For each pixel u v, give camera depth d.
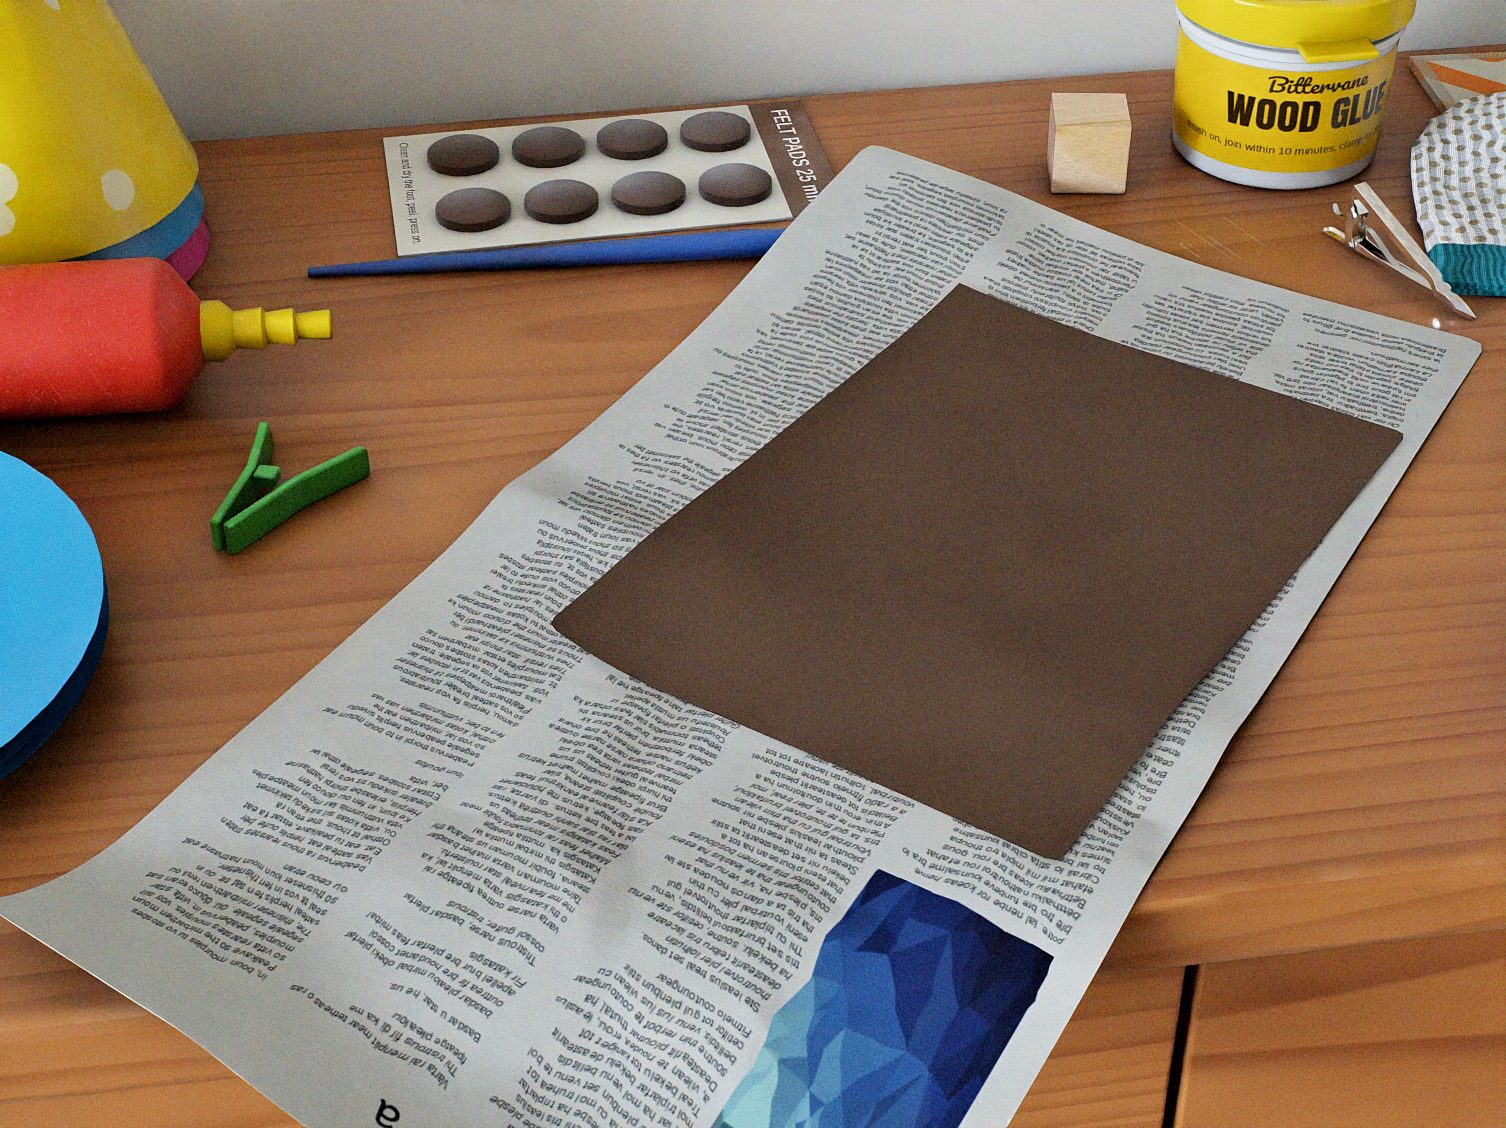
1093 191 0.796
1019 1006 0.522
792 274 0.746
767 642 0.603
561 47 0.860
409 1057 0.505
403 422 0.690
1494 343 0.718
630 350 0.721
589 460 0.671
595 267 0.761
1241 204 0.790
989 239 0.758
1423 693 0.588
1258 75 0.772
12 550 0.616
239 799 0.560
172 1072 0.519
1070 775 0.561
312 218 0.789
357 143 0.832
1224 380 0.700
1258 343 0.719
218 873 0.541
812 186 0.801
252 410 0.696
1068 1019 0.522
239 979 0.513
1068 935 0.528
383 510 0.655
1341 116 0.780
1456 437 0.678
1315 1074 0.602
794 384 0.703
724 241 0.758
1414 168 0.798
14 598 0.603
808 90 0.885
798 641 0.602
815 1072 0.514
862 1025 0.518
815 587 0.618
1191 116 0.800
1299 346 0.717
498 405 0.697
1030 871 0.538
